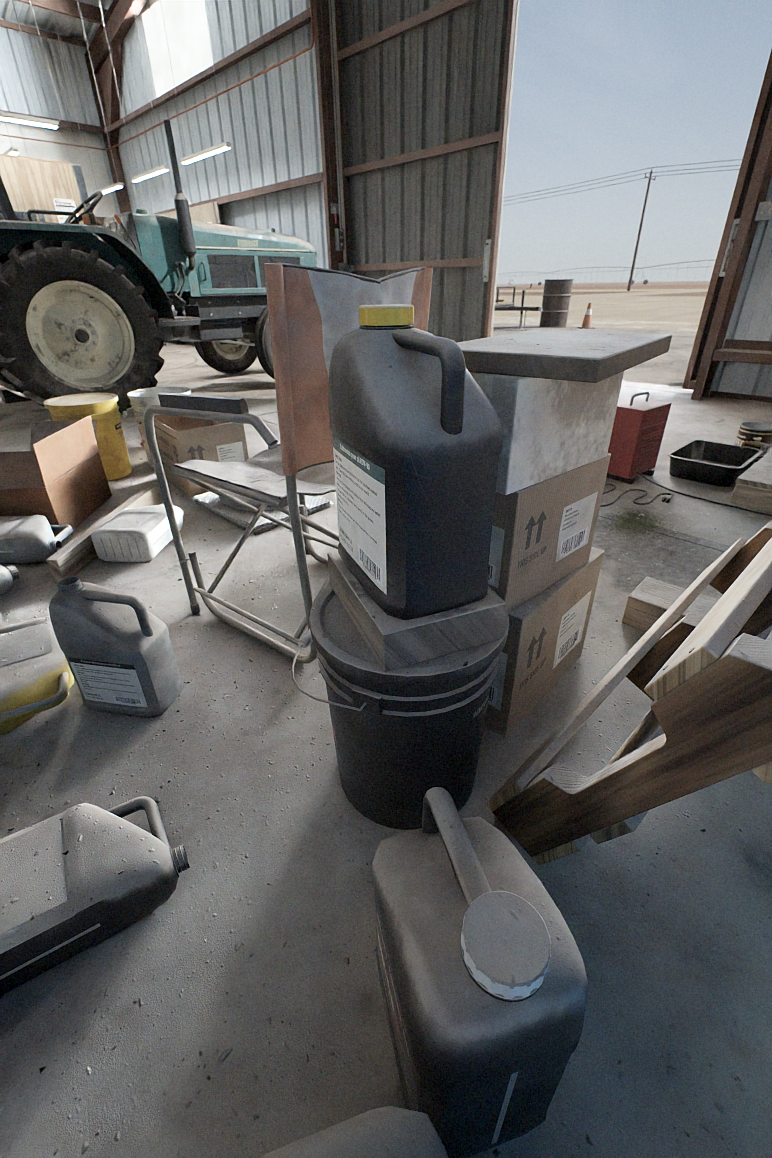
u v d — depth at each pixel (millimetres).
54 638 1200
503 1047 398
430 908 466
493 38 4401
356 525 695
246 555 1779
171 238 3941
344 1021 647
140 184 9150
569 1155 545
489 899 433
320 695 1164
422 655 682
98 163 9186
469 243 5236
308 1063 613
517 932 410
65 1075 607
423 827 602
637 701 1133
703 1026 638
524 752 1015
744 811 895
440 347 530
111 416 2408
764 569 510
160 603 1515
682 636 932
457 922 443
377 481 592
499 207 4860
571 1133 559
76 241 3441
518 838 824
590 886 788
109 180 9411
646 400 2332
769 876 797
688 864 815
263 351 4416
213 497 2189
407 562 612
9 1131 567
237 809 913
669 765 518
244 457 2342
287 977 690
